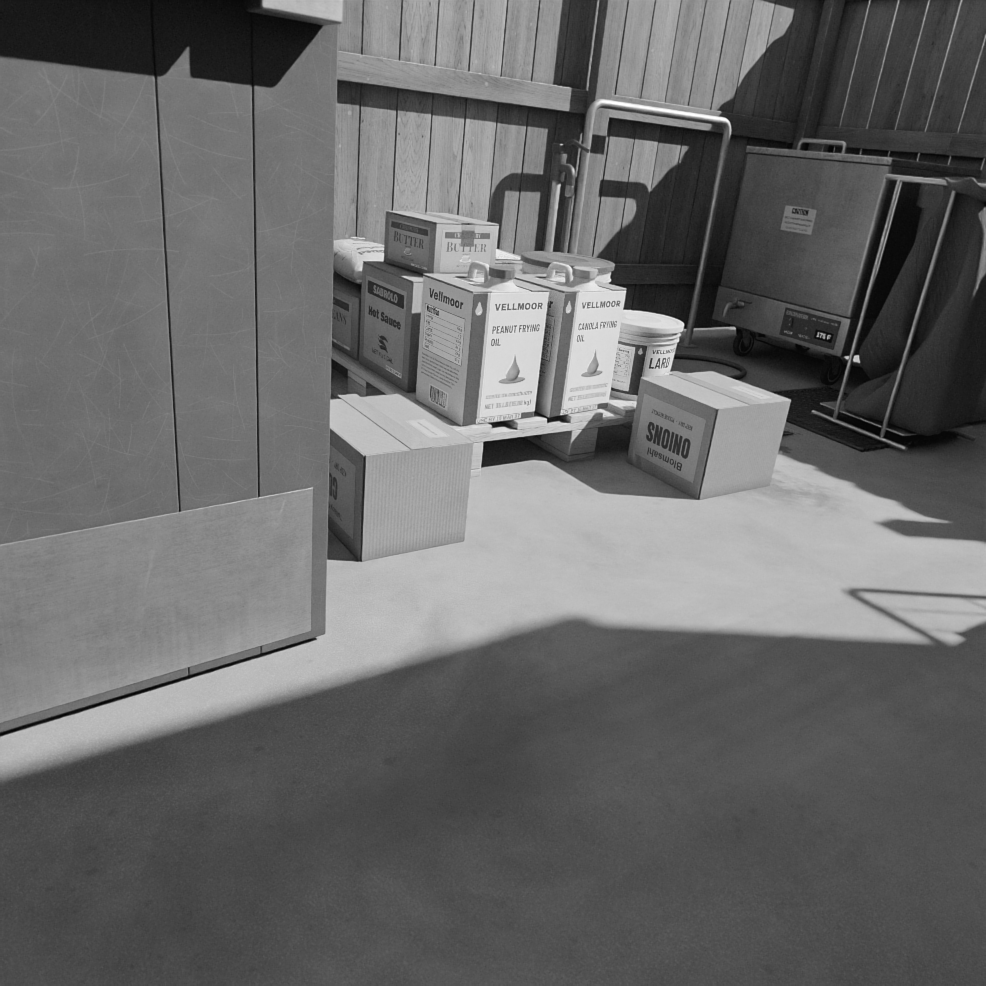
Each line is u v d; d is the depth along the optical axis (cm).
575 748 125.6
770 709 139.5
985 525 226.7
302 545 134.7
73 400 104.8
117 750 115.7
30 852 98.7
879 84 387.2
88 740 116.9
